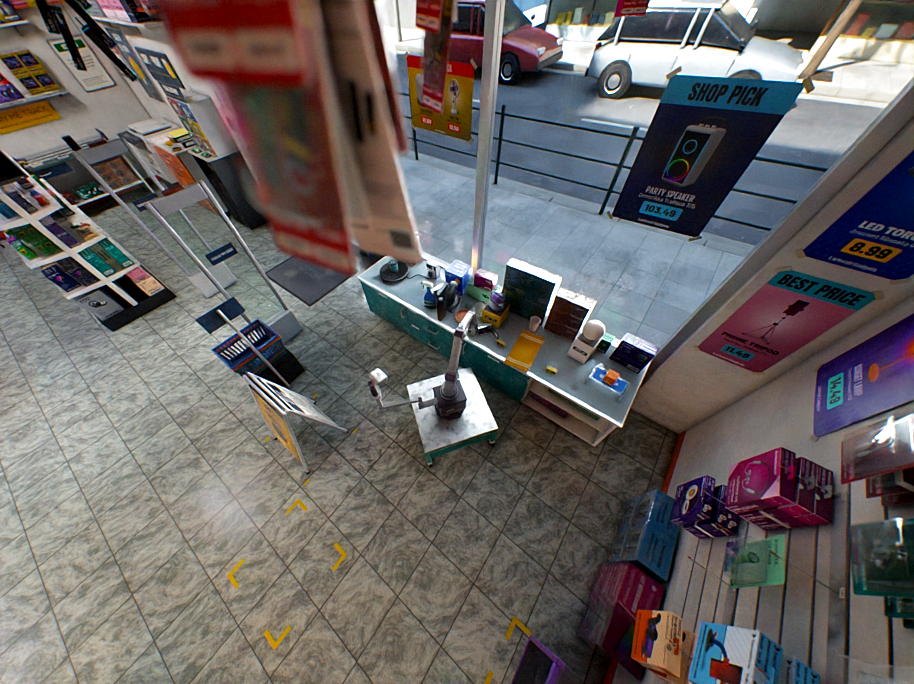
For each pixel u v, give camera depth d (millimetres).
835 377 1306
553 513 2087
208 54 122
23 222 2520
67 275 2896
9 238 2685
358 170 206
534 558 1945
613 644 1434
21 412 2756
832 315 1369
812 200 1228
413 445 2404
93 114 4594
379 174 203
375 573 1933
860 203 1123
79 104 4459
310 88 131
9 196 2435
